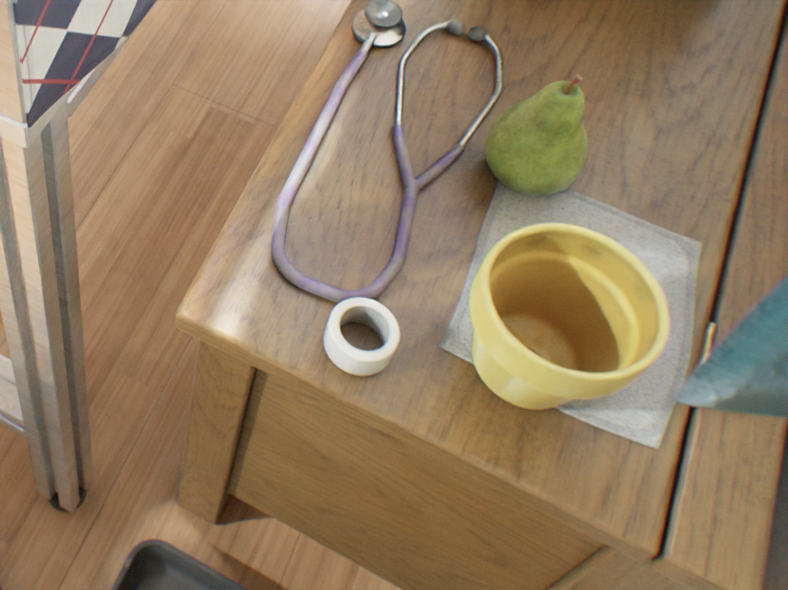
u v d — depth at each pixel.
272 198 0.775
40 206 0.603
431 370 0.692
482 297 0.618
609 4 0.885
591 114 0.816
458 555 0.834
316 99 0.831
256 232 0.758
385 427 0.683
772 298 0.227
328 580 1.047
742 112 0.814
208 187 1.330
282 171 0.790
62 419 0.865
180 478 1.027
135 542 1.071
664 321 0.605
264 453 0.889
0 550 1.070
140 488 1.103
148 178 1.340
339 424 0.772
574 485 0.647
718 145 0.796
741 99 0.822
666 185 0.776
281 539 1.070
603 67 0.844
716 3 0.883
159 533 1.076
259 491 0.962
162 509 1.090
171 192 1.326
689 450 0.660
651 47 0.856
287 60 1.455
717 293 0.730
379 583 1.045
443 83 0.838
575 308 0.676
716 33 0.863
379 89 0.836
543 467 0.653
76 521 1.085
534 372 0.601
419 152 0.798
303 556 1.060
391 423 0.675
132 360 1.189
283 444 0.853
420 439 0.670
